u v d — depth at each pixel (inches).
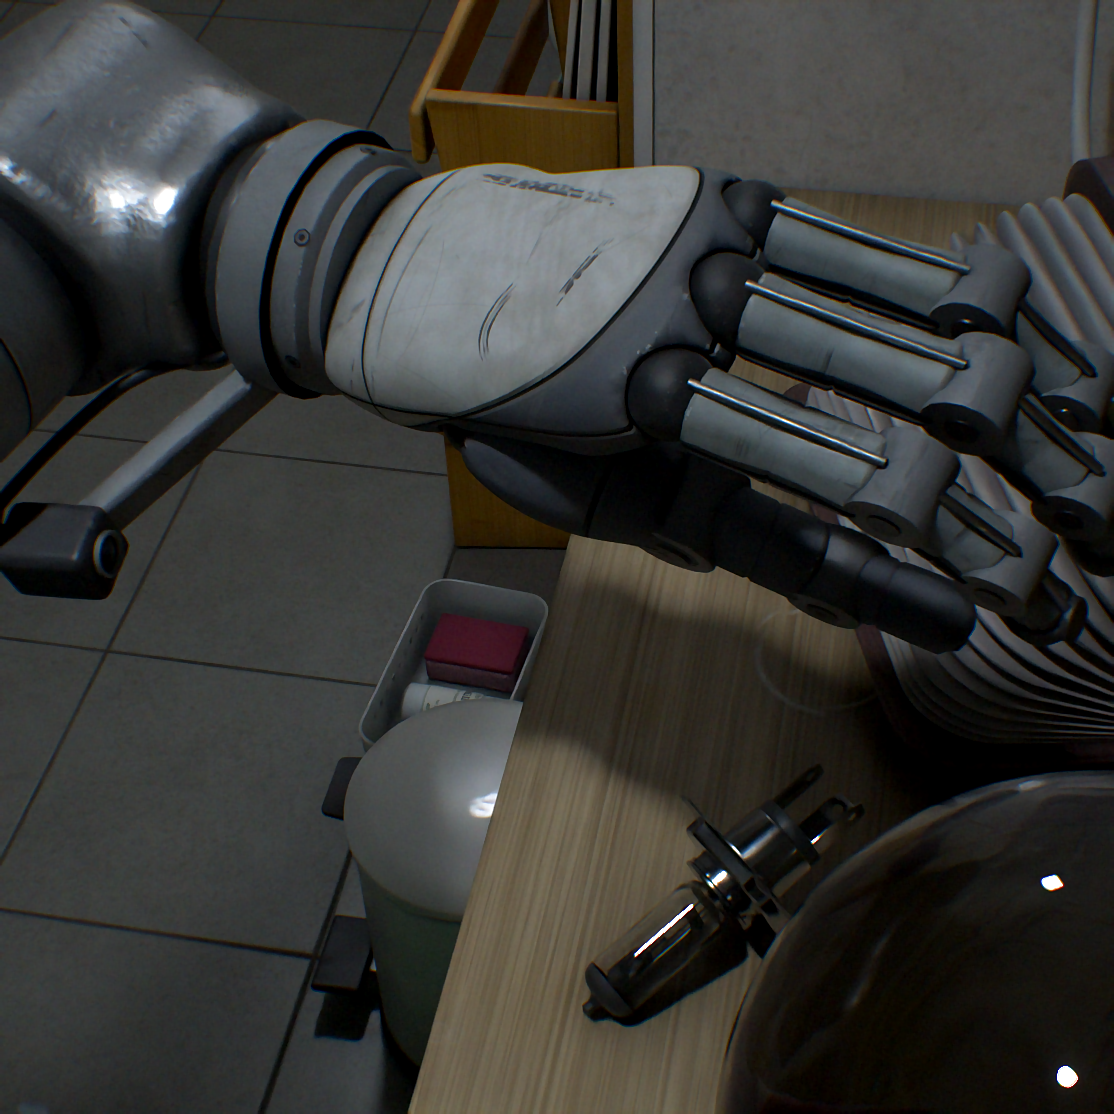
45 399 17.45
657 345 14.60
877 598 16.51
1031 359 14.40
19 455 81.57
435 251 16.34
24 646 73.46
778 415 14.23
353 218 16.90
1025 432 14.40
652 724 23.11
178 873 65.43
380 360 16.43
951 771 22.41
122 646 73.24
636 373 14.63
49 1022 61.43
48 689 71.80
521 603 71.19
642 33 30.03
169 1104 59.15
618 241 15.15
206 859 65.80
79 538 17.47
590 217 15.52
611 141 32.79
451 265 16.14
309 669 71.97
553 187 16.13
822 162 30.96
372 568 75.74
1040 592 14.64
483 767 53.73
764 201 15.14
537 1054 19.95
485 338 15.50
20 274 16.89
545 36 41.23
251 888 64.85
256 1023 61.06
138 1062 60.25
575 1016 20.25
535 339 15.13
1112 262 23.16
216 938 63.45
